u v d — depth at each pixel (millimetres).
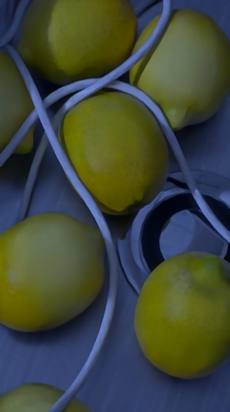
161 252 533
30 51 529
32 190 548
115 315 525
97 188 499
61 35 516
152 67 514
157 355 474
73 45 517
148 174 499
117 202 504
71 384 513
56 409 446
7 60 521
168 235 536
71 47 518
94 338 521
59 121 526
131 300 527
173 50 511
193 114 522
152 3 587
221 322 458
